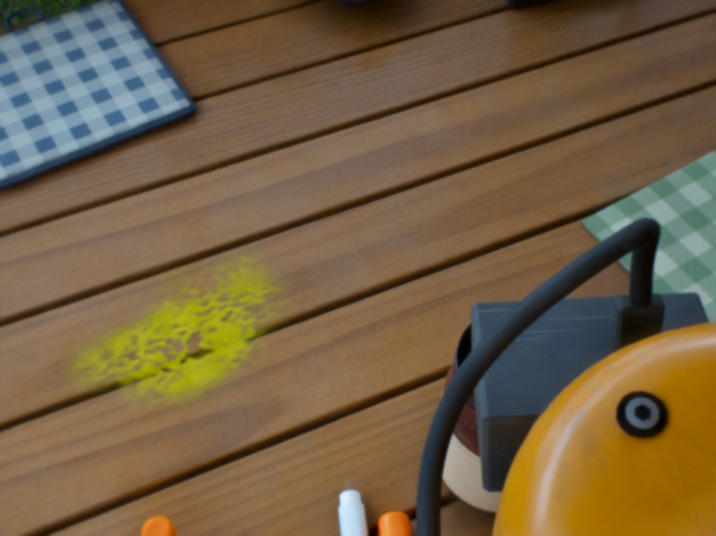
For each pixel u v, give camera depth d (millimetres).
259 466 601
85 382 637
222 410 625
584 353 256
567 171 758
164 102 787
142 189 748
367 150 771
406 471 599
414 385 644
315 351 653
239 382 638
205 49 846
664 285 685
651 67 835
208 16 874
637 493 120
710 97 812
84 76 804
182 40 853
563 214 731
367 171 757
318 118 793
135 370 643
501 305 274
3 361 647
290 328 665
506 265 700
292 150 770
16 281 688
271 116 794
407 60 839
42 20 858
